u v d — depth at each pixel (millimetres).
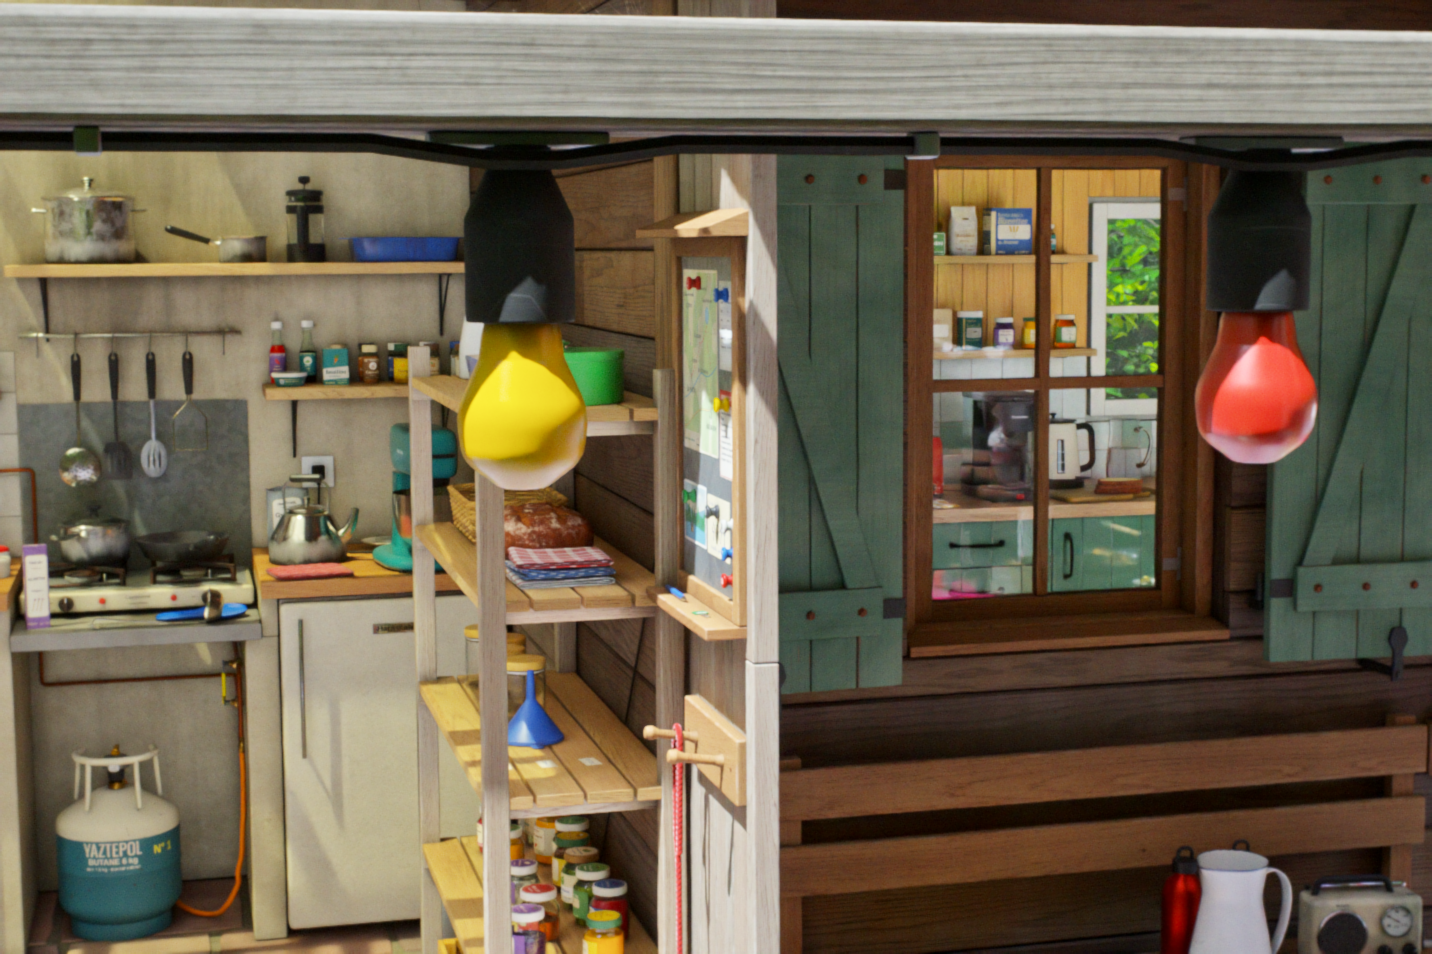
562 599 3346
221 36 638
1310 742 3694
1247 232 747
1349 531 3647
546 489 4153
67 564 5326
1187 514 3770
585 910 3760
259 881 5160
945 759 3529
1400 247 3601
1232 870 3318
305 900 5133
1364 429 3615
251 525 5627
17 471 5447
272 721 5127
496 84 660
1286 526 3624
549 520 3707
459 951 4302
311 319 5610
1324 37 730
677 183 3376
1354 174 3561
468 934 3739
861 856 3504
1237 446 759
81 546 5298
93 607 5153
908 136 710
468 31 656
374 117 652
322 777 5112
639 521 3722
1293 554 3632
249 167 5529
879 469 3427
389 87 652
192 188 5498
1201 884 3376
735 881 3175
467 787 5204
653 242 3536
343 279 5620
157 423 5534
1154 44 714
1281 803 3770
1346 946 3601
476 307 687
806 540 3399
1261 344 754
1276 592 3631
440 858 4205
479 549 3307
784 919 3501
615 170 3818
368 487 5694
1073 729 3653
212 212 5517
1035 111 705
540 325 690
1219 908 3340
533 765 3570
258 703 5114
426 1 5598
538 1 4540
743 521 3008
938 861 3540
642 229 3314
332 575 5098
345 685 5102
